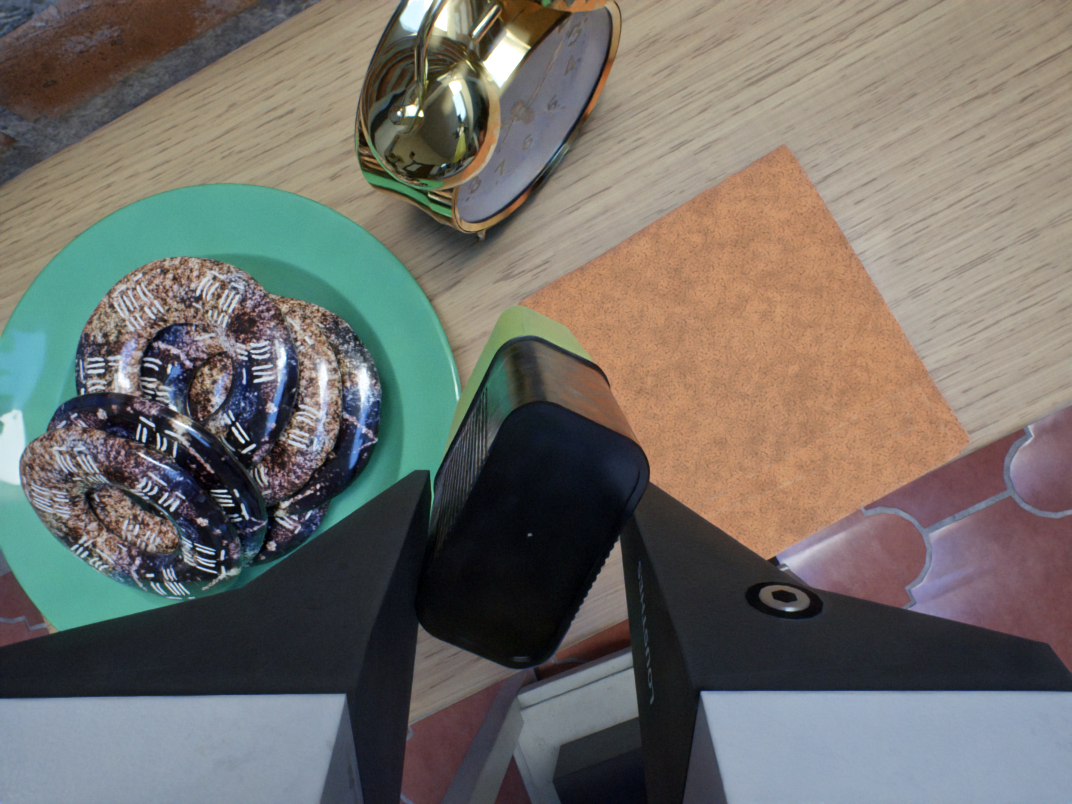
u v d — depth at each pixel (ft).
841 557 3.731
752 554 0.326
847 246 1.147
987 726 0.223
